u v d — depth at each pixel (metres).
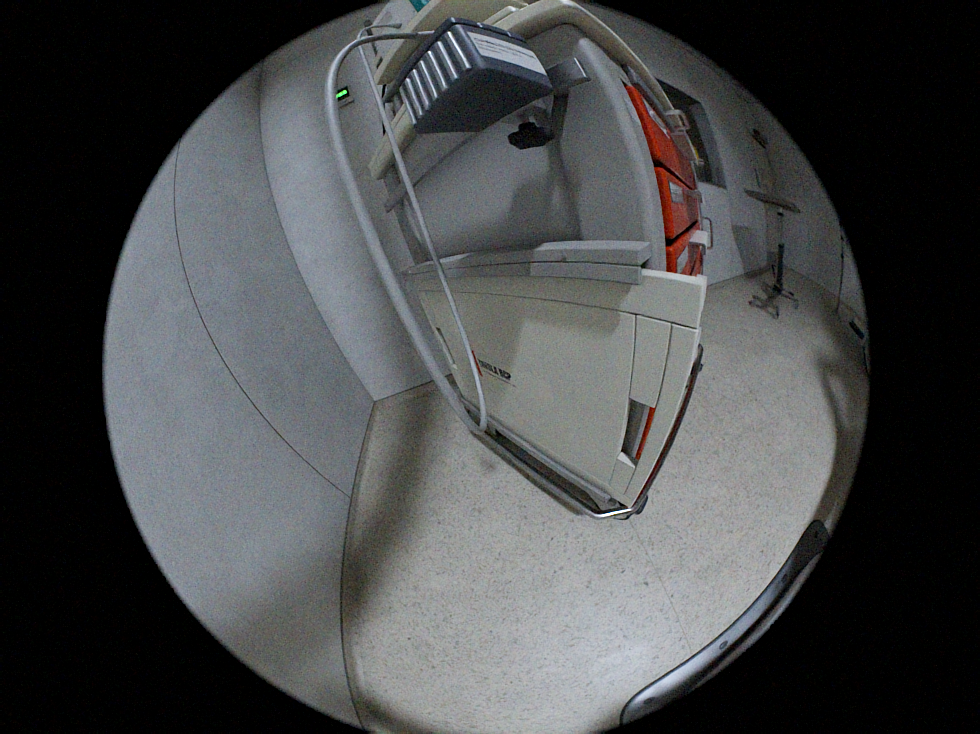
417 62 0.053
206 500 0.186
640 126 0.096
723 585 0.178
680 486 0.499
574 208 0.185
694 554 0.315
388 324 1.089
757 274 1.327
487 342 0.426
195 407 0.246
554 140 0.145
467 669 0.233
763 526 0.214
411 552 0.588
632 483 0.303
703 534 0.344
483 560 0.532
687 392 0.555
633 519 0.493
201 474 0.204
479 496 0.723
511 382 0.441
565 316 0.249
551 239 0.238
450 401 0.162
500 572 0.490
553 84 0.078
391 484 0.847
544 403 0.389
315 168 0.596
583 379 0.282
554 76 0.071
